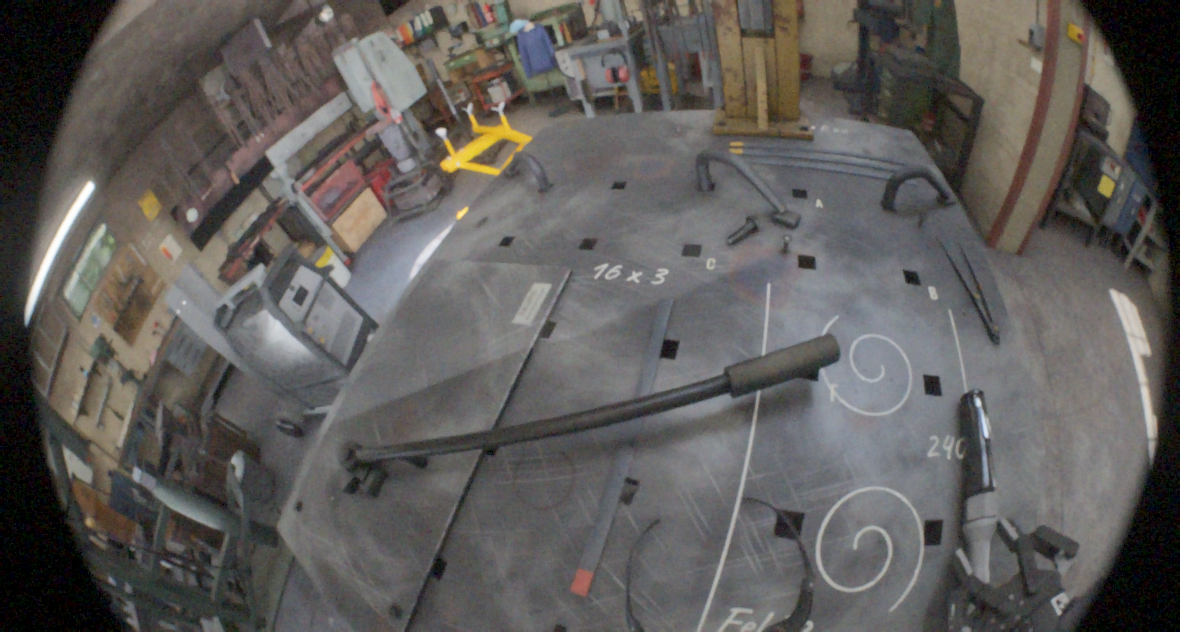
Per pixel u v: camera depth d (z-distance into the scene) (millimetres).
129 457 919
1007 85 630
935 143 1297
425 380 440
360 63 1809
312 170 2370
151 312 1528
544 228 596
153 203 1383
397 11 3406
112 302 986
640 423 343
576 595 251
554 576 267
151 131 1083
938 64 963
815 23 2349
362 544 304
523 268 527
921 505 202
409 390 437
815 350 274
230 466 986
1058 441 462
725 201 524
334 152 2558
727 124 663
